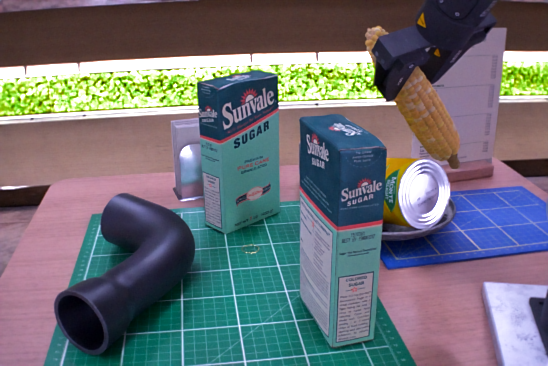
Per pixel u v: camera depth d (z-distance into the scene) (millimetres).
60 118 2619
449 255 618
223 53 2580
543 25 2675
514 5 2583
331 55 2732
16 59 2465
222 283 572
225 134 628
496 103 828
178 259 539
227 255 625
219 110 614
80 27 2421
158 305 536
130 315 472
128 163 2641
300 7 2487
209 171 656
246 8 2461
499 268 594
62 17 2376
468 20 505
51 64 2500
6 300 544
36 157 2597
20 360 460
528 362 430
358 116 2755
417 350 472
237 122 634
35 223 709
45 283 576
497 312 496
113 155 2636
